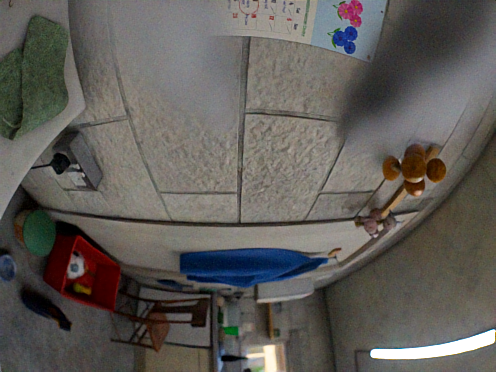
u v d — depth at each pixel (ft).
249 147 1.182
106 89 0.736
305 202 1.699
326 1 0.505
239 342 5.384
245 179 1.409
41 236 1.256
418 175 0.897
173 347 3.704
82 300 1.862
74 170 0.948
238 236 2.062
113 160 1.140
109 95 0.770
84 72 0.605
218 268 2.660
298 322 6.061
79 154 0.903
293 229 1.995
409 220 2.354
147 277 4.183
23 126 0.214
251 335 5.631
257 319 6.130
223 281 2.763
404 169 0.987
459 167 1.462
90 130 0.907
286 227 1.943
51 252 1.666
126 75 0.713
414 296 2.465
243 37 0.678
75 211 1.645
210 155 1.208
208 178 1.373
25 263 0.979
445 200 2.137
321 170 1.383
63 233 2.128
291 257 2.927
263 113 1.012
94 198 1.466
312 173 1.403
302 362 4.776
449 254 1.845
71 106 0.522
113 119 0.903
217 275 2.644
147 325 2.843
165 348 3.616
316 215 1.906
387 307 3.219
